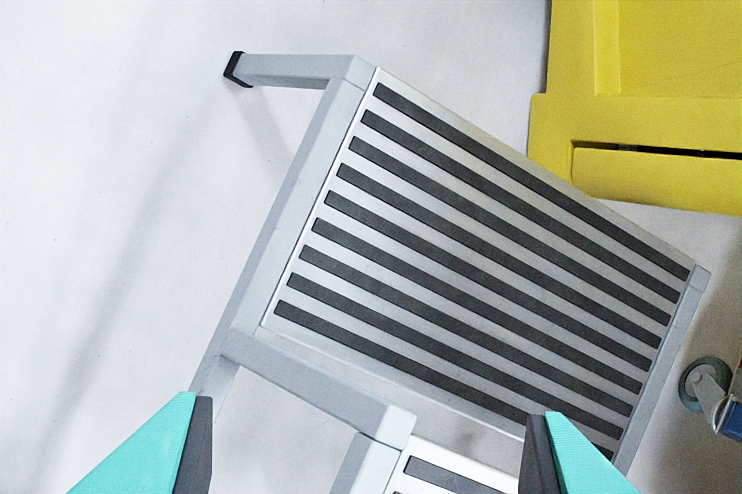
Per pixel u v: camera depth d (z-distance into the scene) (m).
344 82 0.950
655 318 1.153
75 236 1.102
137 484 0.120
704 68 1.151
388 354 1.004
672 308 1.165
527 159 1.053
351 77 0.951
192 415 0.136
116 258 1.124
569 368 1.109
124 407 1.148
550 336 1.090
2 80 1.050
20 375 1.093
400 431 0.728
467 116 1.302
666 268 1.151
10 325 1.082
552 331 1.093
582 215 1.090
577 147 1.266
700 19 1.155
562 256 1.084
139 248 1.134
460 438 1.355
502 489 0.777
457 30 1.281
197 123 1.147
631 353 1.143
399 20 1.243
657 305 1.154
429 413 1.329
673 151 1.352
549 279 1.080
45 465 1.116
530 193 1.059
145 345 1.150
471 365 1.049
